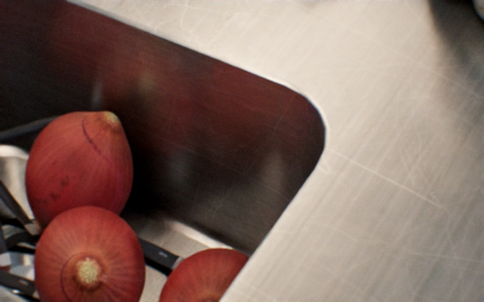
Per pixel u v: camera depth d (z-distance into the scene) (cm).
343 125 67.1
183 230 80.8
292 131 71.1
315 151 69.5
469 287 58.6
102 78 78.7
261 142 73.2
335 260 60.4
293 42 72.3
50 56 80.7
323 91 69.1
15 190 84.6
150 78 76.1
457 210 62.1
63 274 70.1
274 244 61.4
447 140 65.7
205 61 72.6
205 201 78.8
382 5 74.2
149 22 74.6
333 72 70.2
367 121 67.2
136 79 76.9
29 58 82.1
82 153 75.4
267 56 71.6
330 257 60.6
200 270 68.4
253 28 73.5
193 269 68.6
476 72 69.4
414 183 63.7
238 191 76.5
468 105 67.5
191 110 75.4
